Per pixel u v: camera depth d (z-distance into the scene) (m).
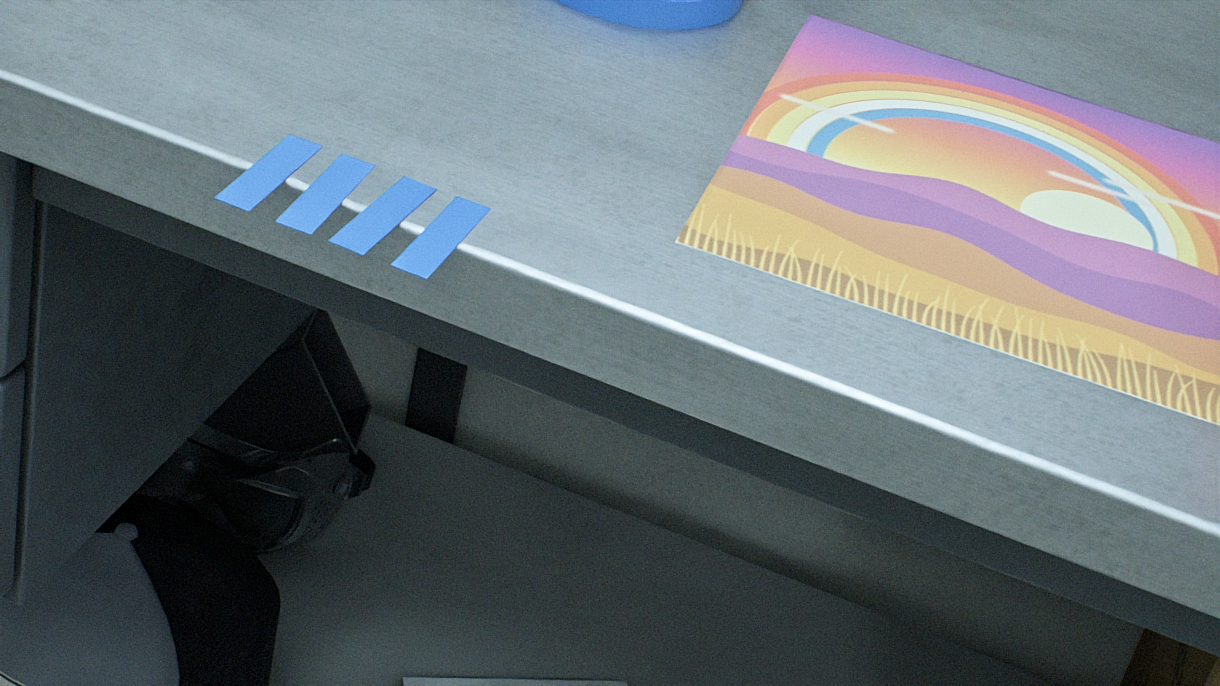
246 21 0.748
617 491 1.647
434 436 1.673
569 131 0.729
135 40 0.720
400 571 1.438
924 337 0.664
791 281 0.676
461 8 0.791
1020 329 0.680
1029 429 0.633
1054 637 1.571
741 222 0.700
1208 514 0.615
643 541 1.518
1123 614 0.679
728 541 1.633
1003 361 0.662
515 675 1.377
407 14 0.778
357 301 0.726
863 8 0.866
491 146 0.709
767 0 0.854
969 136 0.788
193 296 0.933
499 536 1.490
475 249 0.655
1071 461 0.623
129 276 0.861
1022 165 0.777
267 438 1.440
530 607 1.435
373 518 1.479
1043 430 0.634
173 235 0.740
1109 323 0.694
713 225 0.695
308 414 1.431
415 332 0.724
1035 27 0.886
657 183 0.711
